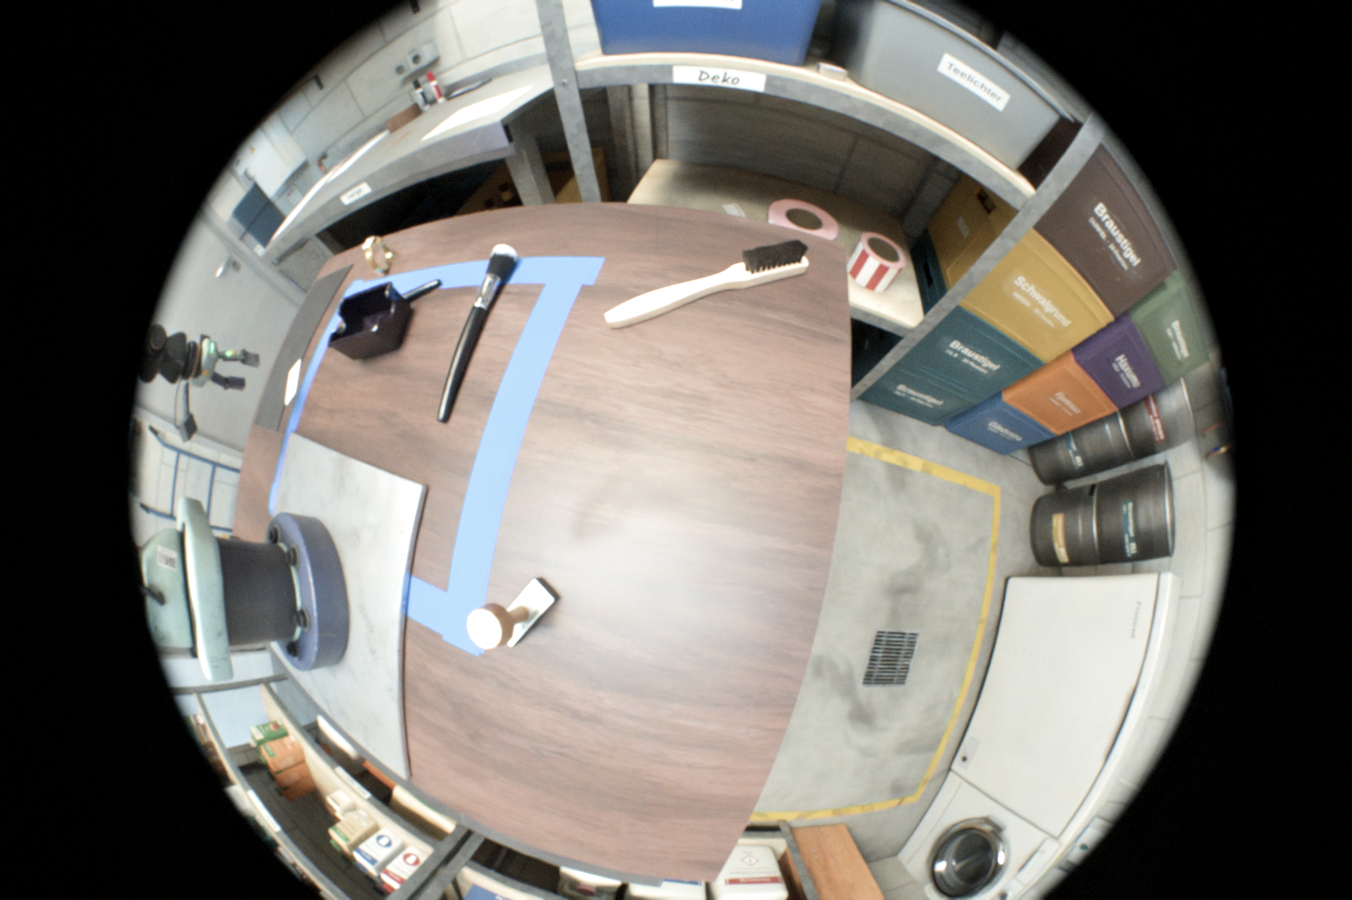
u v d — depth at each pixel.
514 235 0.297
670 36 0.152
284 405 0.260
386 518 0.224
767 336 0.267
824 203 0.621
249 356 0.148
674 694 0.214
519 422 0.251
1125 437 0.475
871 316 0.573
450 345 0.268
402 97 0.256
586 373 0.259
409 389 0.260
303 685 0.179
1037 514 0.970
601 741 0.205
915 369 0.817
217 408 0.510
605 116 0.518
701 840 0.182
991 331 0.544
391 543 0.220
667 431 0.250
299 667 0.147
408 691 0.204
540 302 0.274
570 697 0.212
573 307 0.273
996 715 0.698
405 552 0.219
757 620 0.224
